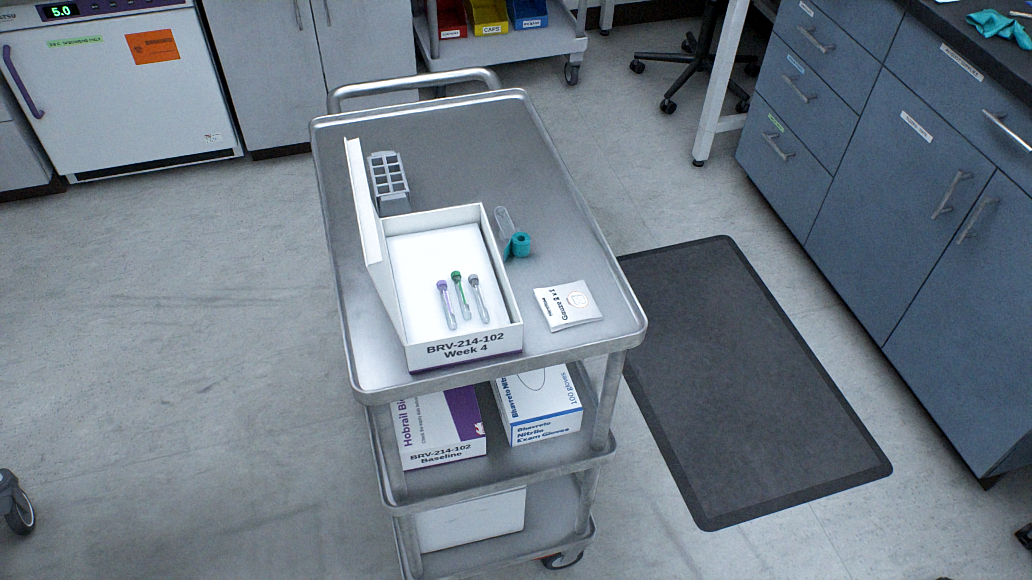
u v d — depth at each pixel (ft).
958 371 5.540
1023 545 5.499
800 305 7.136
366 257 2.586
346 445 6.038
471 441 3.869
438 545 4.720
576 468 3.989
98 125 7.428
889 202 5.913
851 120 6.157
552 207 3.786
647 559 5.443
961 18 4.930
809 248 7.102
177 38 7.014
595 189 8.233
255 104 7.666
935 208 5.450
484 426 4.144
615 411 6.300
